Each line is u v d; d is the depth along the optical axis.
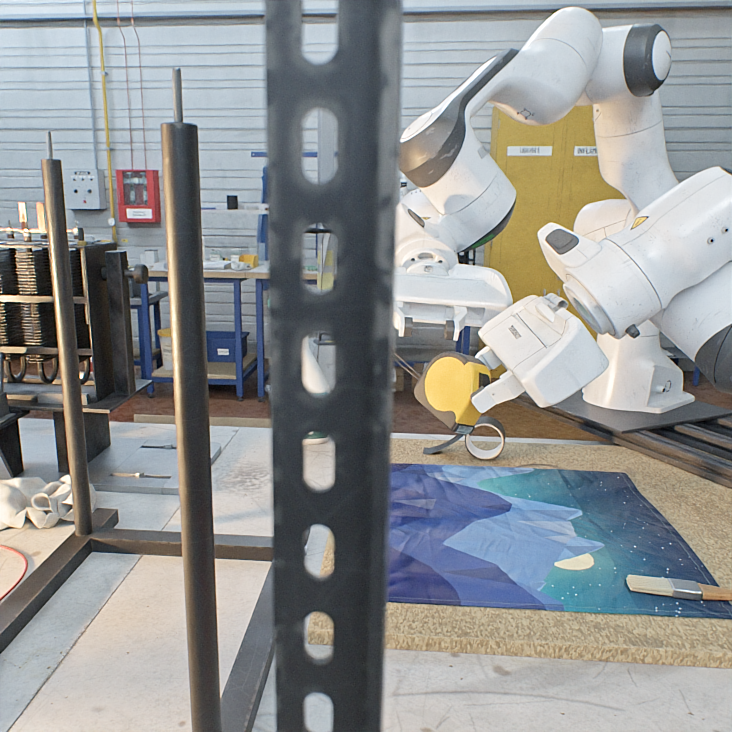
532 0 5.166
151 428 1.425
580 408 1.388
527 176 5.030
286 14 0.155
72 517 0.991
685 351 0.727
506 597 0.790
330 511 0.184
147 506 1.065
